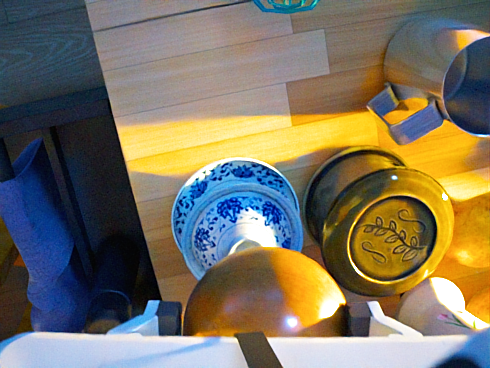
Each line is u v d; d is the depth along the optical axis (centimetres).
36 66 129.8
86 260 58.2
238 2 47.2
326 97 49.0
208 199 43.4
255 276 23.8
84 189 58.0
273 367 16.8
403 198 43.9
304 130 49.7
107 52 45.0
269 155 50.0
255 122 48.8
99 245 60.4
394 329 22.0
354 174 47.8
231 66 46.9
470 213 50.1
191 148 48.8
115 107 46.6
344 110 49.6
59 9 126.2
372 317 23.2
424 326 47.4
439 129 51.6
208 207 43.8
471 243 49.5
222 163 47.6
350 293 56.3
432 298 48.9
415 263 46.2
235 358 18.6
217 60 46.5
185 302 53.8
